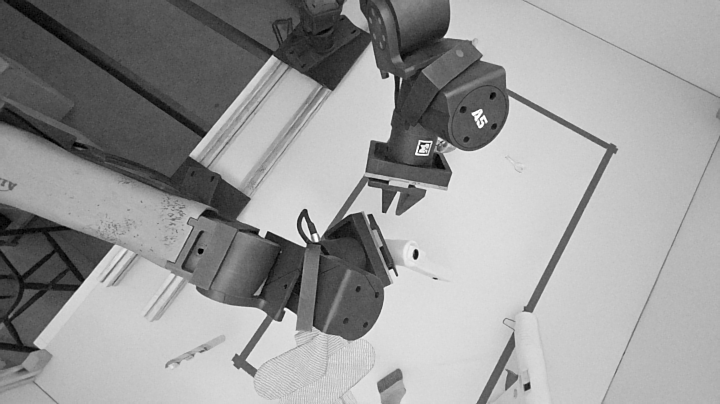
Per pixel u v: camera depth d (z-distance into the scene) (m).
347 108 0.751
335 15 0.601
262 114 0.751
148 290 0.660
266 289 0.279
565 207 0.688
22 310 1.335
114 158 0.361
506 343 0.626
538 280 0.653
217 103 1.754
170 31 1.869
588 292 0.646
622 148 0.717
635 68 0.764
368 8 0.271
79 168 0.232
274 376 0.615
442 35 0.279
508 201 0.693
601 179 0.701
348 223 0.393
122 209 0.234
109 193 0.233
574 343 0.624
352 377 0.612
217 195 0.668
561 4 0.770
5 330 1.493
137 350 0.634
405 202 0.384
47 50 1.851
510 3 0.813
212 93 1.769
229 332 0.639
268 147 0.731
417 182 0.347
